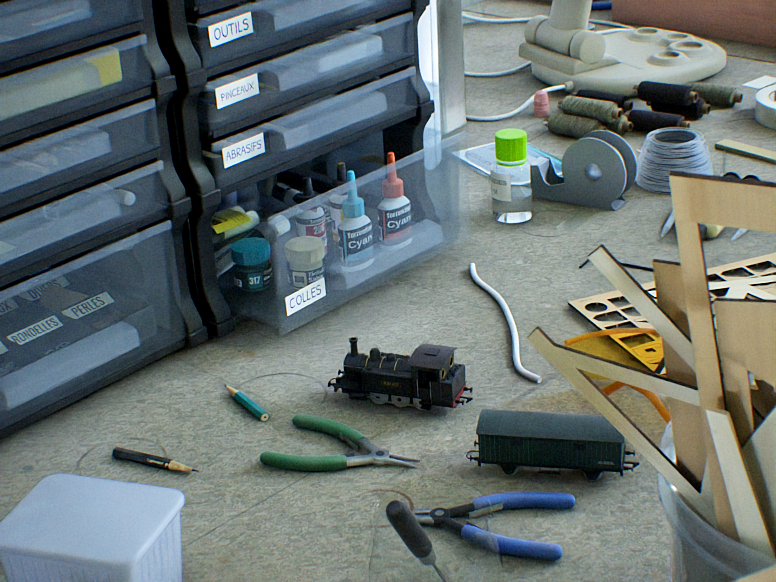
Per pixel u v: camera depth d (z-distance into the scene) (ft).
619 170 4.782
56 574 3.201
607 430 3.342
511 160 4.716
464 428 3.656
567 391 3.793
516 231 4.750
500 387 3.832
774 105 5.469
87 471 3.577
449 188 5.125
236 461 3.578
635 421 3.639
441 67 5.517
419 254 4.630
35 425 3.794
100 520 3.381
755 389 2.313
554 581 3.075
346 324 4.216
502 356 3.986
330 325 4.216
